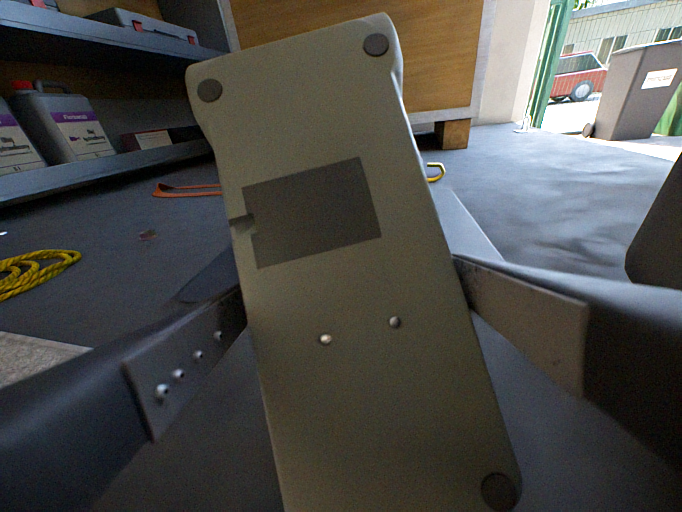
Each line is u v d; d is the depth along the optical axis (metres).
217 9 1.345
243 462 0.140
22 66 0.942
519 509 0.112
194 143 1.223
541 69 3.523
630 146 2.829
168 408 0.055
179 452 0.148
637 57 2.748
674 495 0.110
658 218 0.180
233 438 0.151
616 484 0.115
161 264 0.365
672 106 2.990
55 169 0.754
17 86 0.804
